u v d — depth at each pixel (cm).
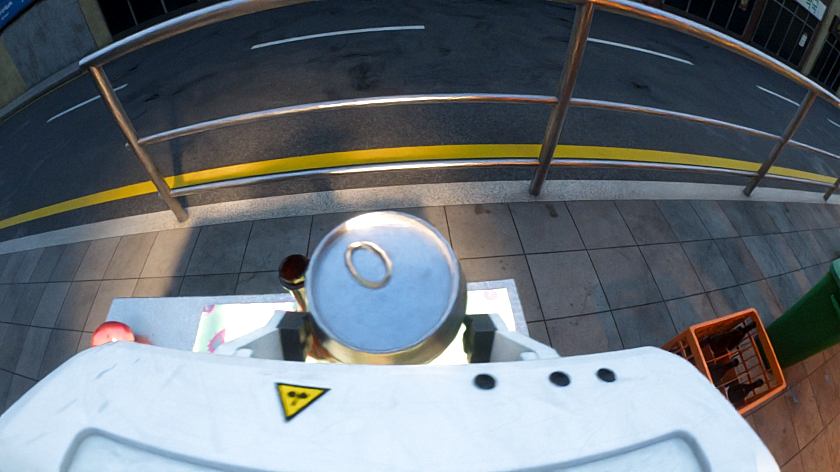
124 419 5.3
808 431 66.4
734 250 129.4
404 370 8.4
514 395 7.4
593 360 8.7
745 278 118.5
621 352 9.0
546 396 7.3
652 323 109.9
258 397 6.9
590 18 84.0
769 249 128.6
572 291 120.8
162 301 51.7
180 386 6.8
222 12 76.3
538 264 128.9
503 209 147.3
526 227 140.7
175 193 134.9
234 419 6.1
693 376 7.3
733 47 80.7
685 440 5.5
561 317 114.5
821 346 60.9
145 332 47.8
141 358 7.4
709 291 116.1
